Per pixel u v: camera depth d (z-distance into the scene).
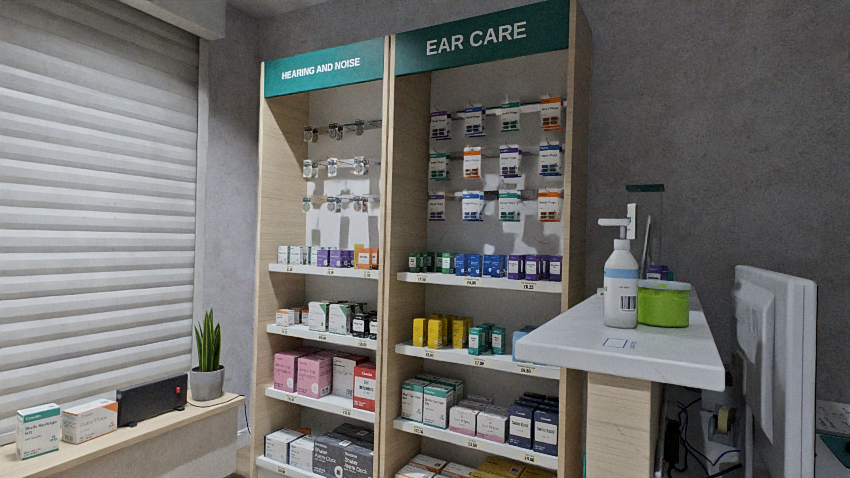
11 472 1.508
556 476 1.831
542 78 1.917
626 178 1.792
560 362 0.654
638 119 1.776
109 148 2.015
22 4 1.766
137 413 1.894
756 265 1.597
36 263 1.783
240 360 2.682
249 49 2.690
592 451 0.652
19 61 1.750
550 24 1.593
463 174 2.079
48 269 1.818
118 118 2.045
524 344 0.679
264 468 2.243
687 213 1.695
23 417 1.580
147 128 2.152
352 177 2.370
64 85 1.876
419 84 2.069
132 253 2.092
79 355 1.912
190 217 2.344
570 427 1.630
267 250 2.280
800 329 0.689
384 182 1.905
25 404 1.752
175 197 2.272
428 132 2.153
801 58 1.549
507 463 1.925
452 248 2.100
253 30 2.713
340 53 2.020
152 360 2.165
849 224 1.487
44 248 1.806
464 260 1.820
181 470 1.981
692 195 1.688
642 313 0.843
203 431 2.067
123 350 2.053
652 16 1.759
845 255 1.491
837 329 1.498
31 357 1.770
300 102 2.455
